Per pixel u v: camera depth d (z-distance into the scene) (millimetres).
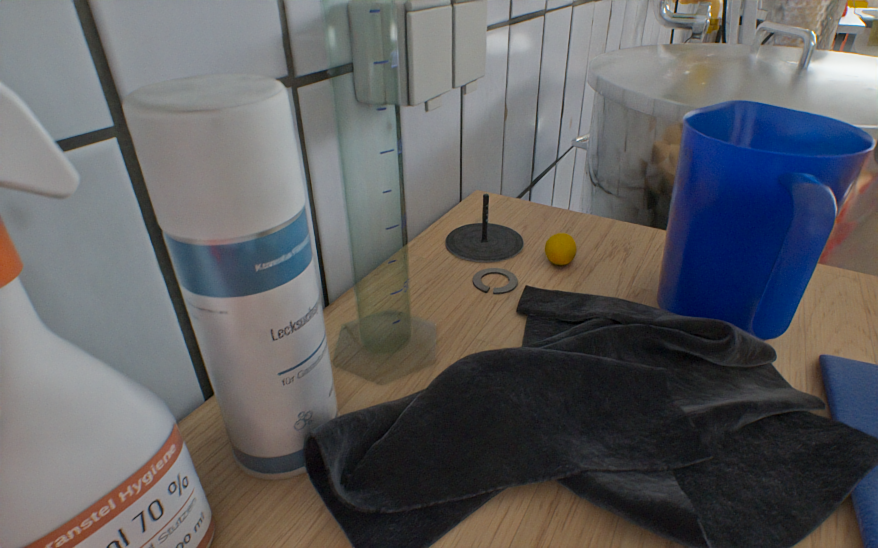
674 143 590
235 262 225
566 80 892
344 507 280
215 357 255
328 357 296
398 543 264
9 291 166
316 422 293
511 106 710
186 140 196
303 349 266
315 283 268
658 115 582
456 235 540
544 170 914
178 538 235
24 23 222
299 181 239
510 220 576
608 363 344
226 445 317
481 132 647
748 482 294
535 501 286
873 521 265
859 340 403
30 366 174
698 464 304
